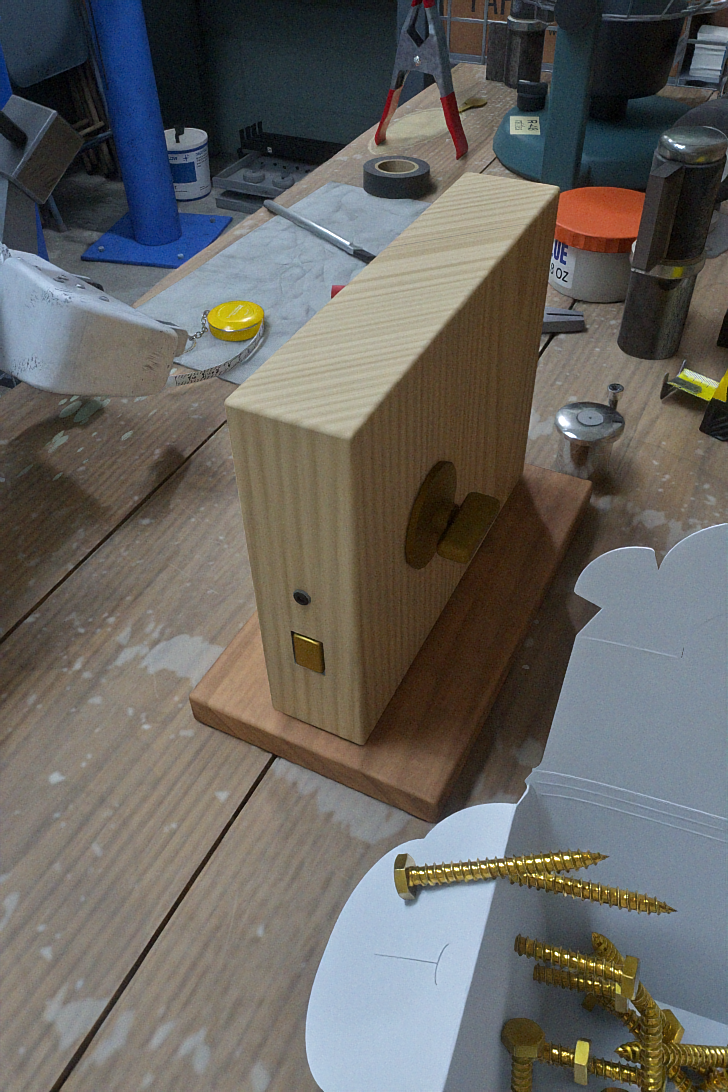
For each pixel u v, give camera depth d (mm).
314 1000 242
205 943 326
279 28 2992
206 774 378
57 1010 311
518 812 262
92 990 315
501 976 253
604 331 633
